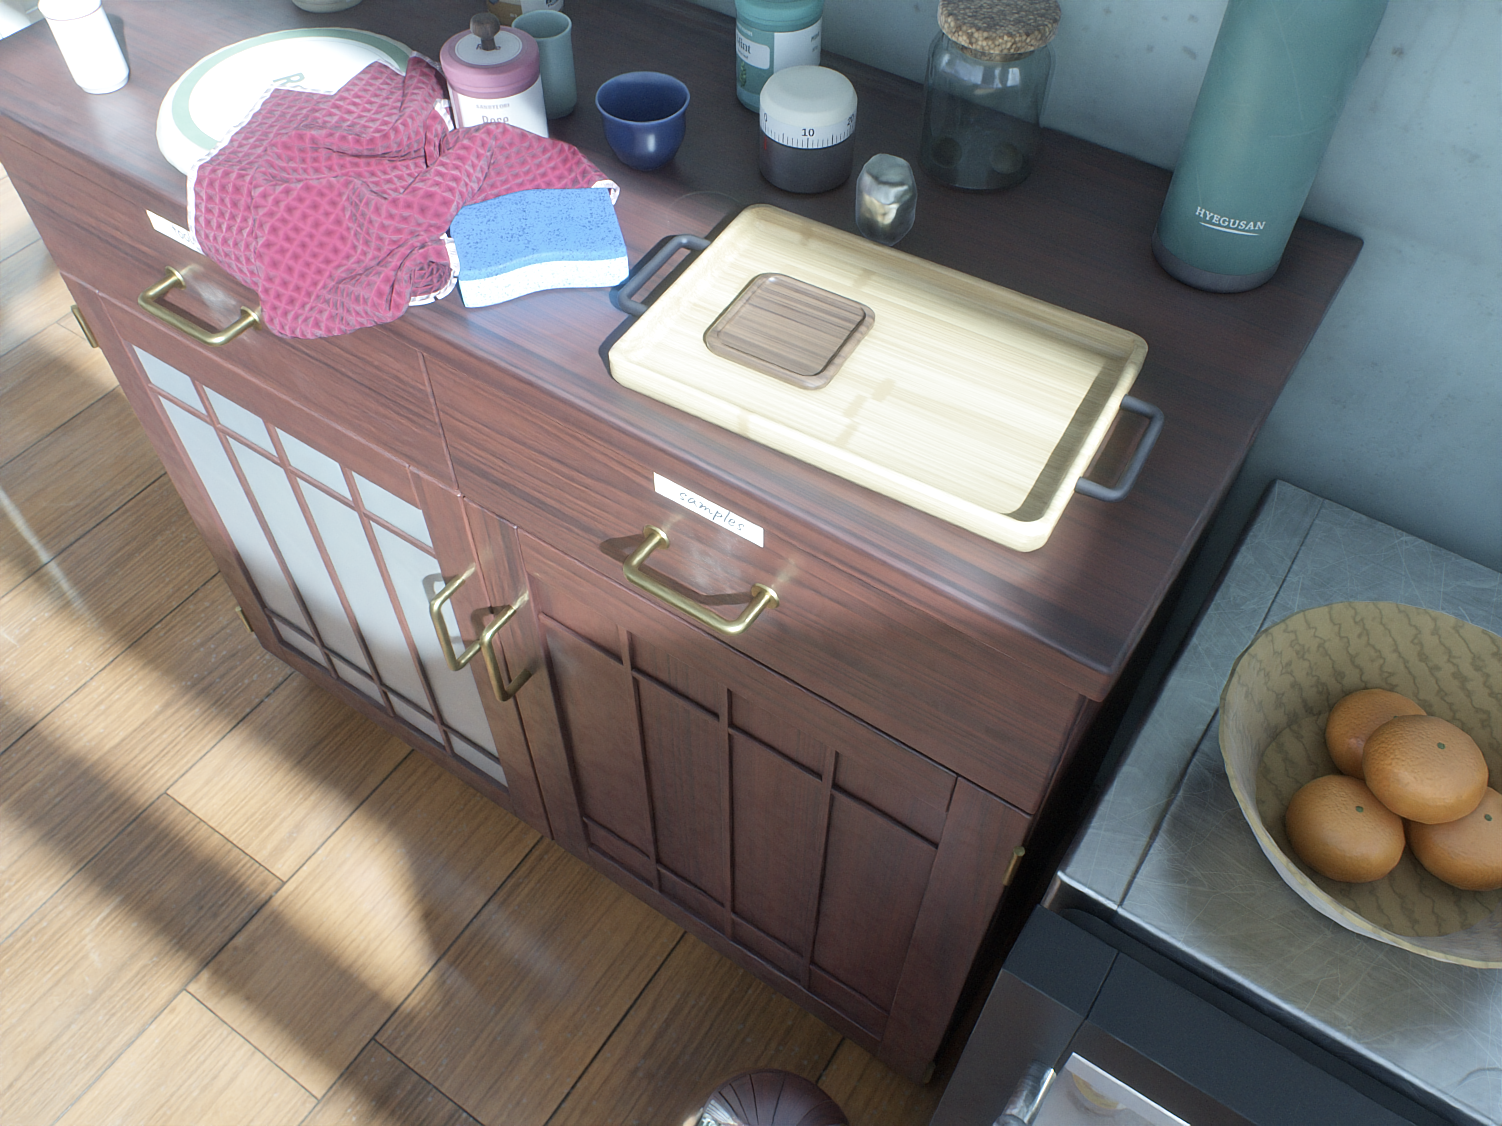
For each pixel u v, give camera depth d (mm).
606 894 1363
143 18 934
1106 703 825
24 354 1897
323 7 936
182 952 1318
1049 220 788
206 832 1405
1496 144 706
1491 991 663
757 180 812
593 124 851
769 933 1135
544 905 1354
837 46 916
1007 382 686
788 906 1061
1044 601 599
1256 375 700
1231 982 671
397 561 1044
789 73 779
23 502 1710
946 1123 905
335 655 1321
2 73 884
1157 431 649
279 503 1115
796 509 634
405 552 1021
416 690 1253
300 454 1009
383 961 1314
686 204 795
